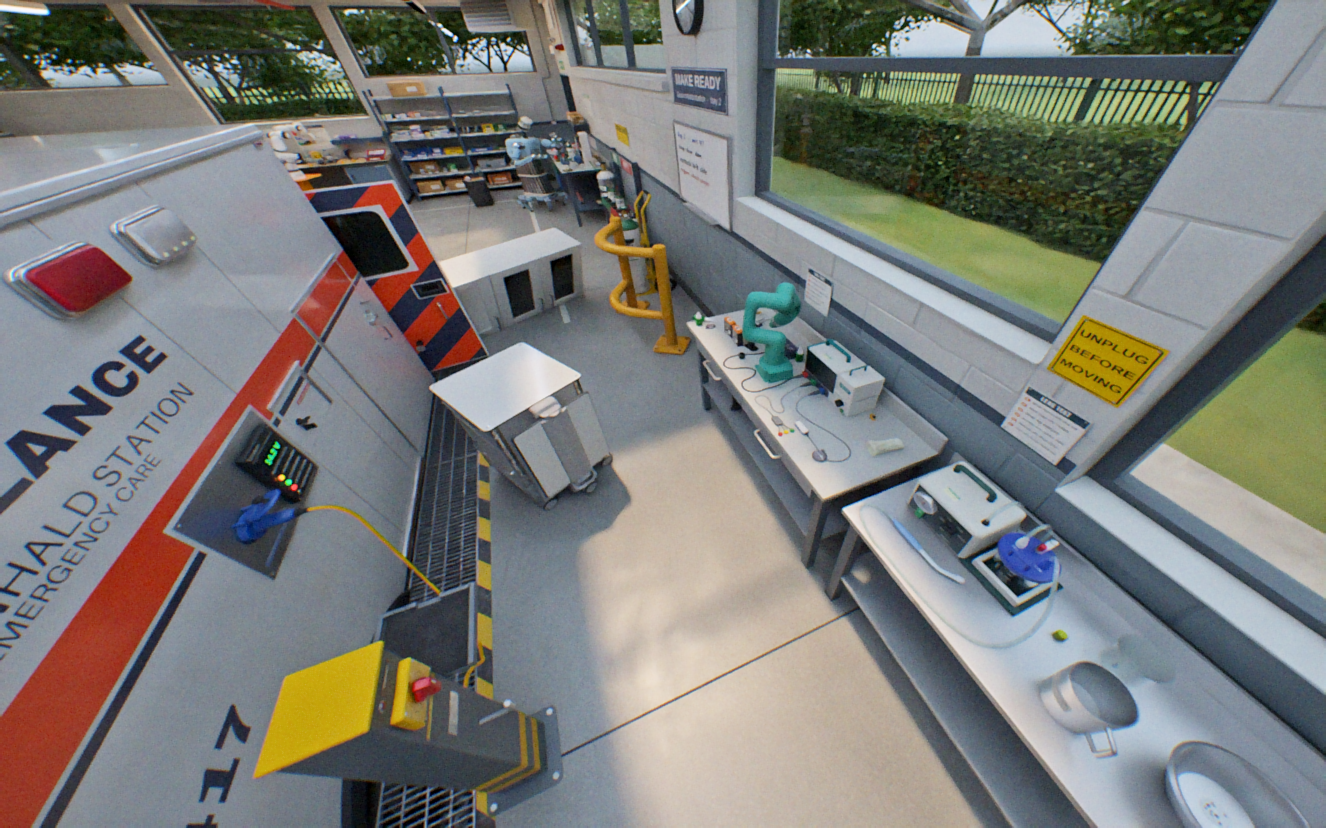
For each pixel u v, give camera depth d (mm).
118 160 1220
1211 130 717
